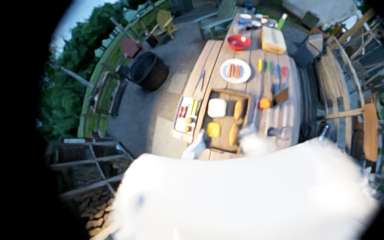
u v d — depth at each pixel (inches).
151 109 58.79
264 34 22.92
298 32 64.72
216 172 1.98
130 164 41.61
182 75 60.89
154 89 60.07
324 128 24.98
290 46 59.43
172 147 51.34
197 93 37.72
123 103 66.33
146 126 56.57
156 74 50.84
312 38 28.57
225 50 26.78
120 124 61.52
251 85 23.37
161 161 2.38
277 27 24.02
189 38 71.55
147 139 54.44
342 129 37.43
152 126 55.93
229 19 42.67
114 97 56.29
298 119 31.24
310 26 60.10
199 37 69.97
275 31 23.22
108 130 63.93
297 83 34.34
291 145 29.60
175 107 56.56
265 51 25.54
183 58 65.18
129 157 47.78
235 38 25.47
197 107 35.41
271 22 30.18
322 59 36.55
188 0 77.42
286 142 19.50
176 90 58.80
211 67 39.77
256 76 23.78
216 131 21.42
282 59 24.37
